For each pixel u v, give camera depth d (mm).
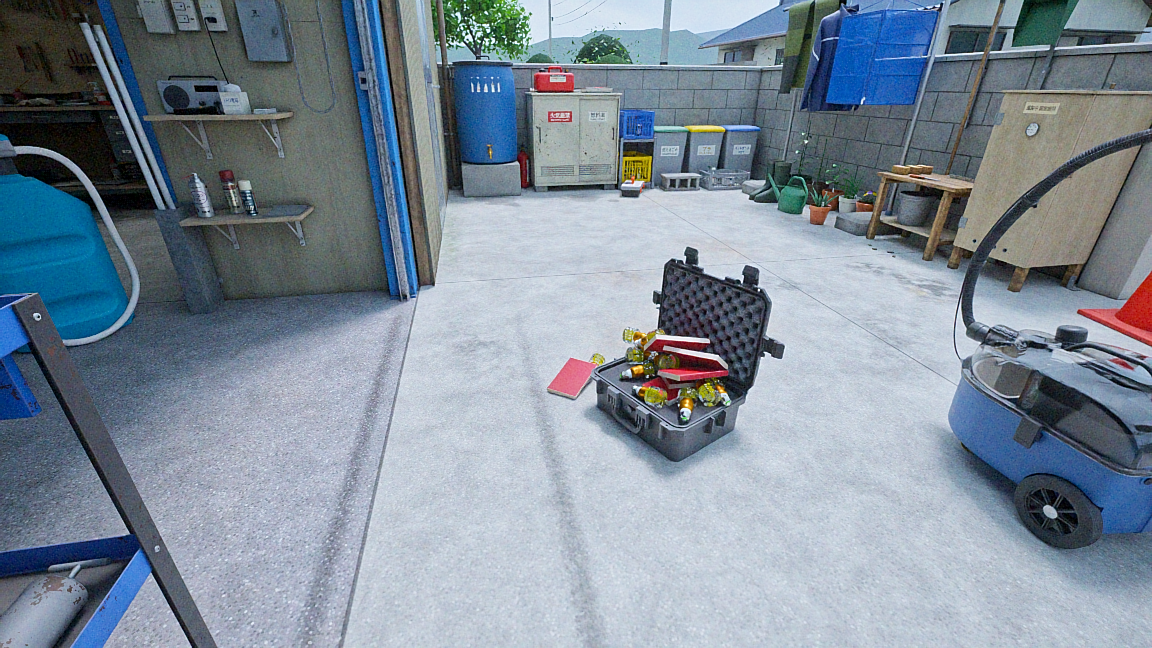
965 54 3254
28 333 471
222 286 2473
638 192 4839
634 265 3018
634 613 1023
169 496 1309
